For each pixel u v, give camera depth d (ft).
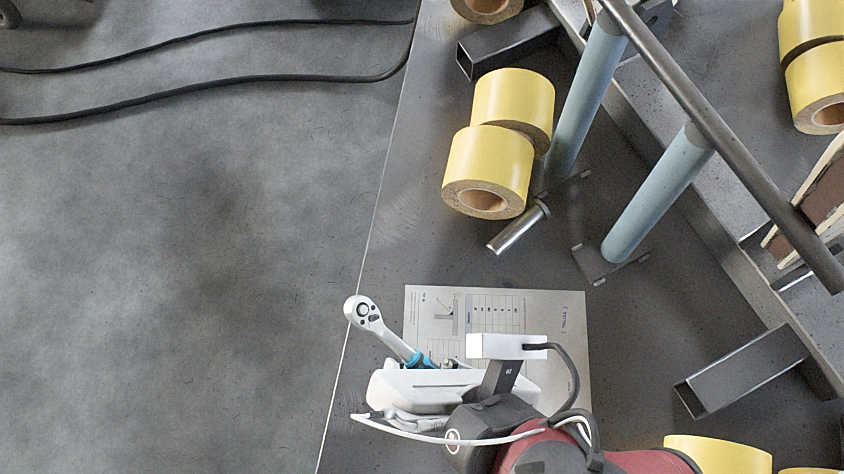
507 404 2.097
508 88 3.532
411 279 3.603
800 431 3.301
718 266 3.630
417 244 3.680
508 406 2.085
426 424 2.064
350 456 3.258
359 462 3.247
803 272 3.095
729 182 3.532
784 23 3.946
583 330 3.493
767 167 3.861
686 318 3.520
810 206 2.161
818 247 2.213
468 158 3.402
